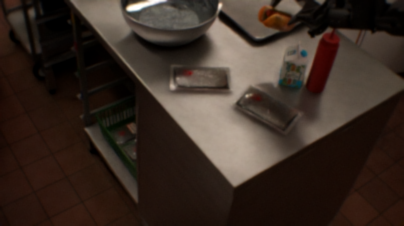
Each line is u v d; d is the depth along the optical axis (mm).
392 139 2426
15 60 2580
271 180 1179
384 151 2365
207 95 1264
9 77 2486
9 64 2554
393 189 2206
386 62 2648
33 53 2306
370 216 2093
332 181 1515
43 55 2258
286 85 1317
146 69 1312
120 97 2458
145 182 1599
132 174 1881
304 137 1192
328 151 1300
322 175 1408
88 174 2115
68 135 2256
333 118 1247
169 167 1365
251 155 1138
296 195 1380
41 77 2469
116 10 1487
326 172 1413
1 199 1984
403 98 2650
